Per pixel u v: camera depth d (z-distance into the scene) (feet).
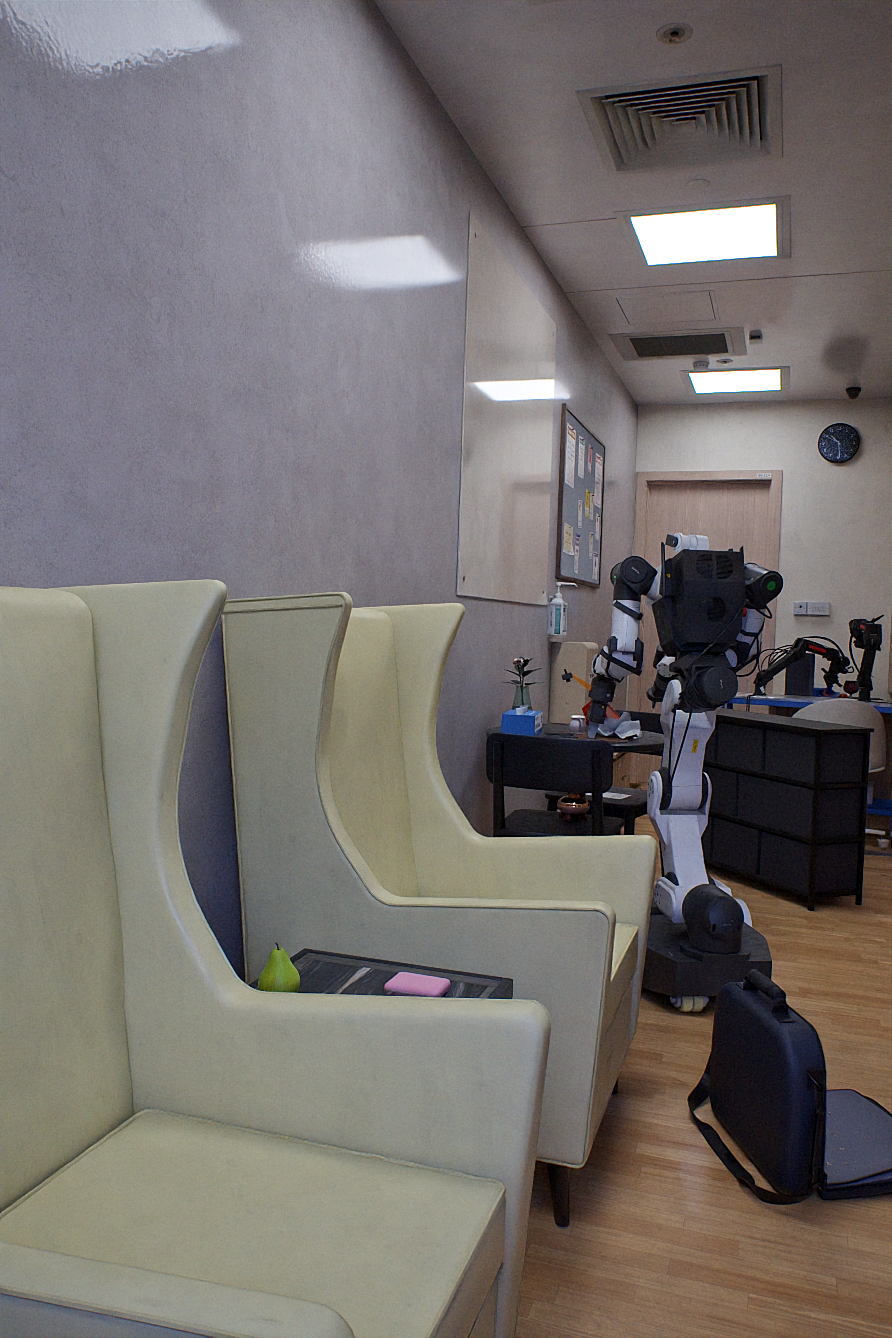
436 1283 3.515
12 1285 2.605
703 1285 5.776
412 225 9.798
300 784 6.591
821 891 13.877
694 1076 8.504
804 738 13.907
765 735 14.682
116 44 5.511
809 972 11.226
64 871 4.420
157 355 6.000
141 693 4.893
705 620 10.373
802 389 22.023
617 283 15.667
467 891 8.346
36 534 5.105
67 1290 2.560
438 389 10.720
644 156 11.431
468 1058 4.337
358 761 7.438
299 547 7.851
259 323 7.115
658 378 21.508
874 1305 5.645
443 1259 3.647
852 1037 9.439
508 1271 4.243
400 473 9.794
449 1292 3.473
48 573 5.201
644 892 7.951
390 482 9.562
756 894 14.514
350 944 6.537
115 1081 4.607
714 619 10.383
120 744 4.911
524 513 14.300
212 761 6.789
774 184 12.008
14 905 4.092
